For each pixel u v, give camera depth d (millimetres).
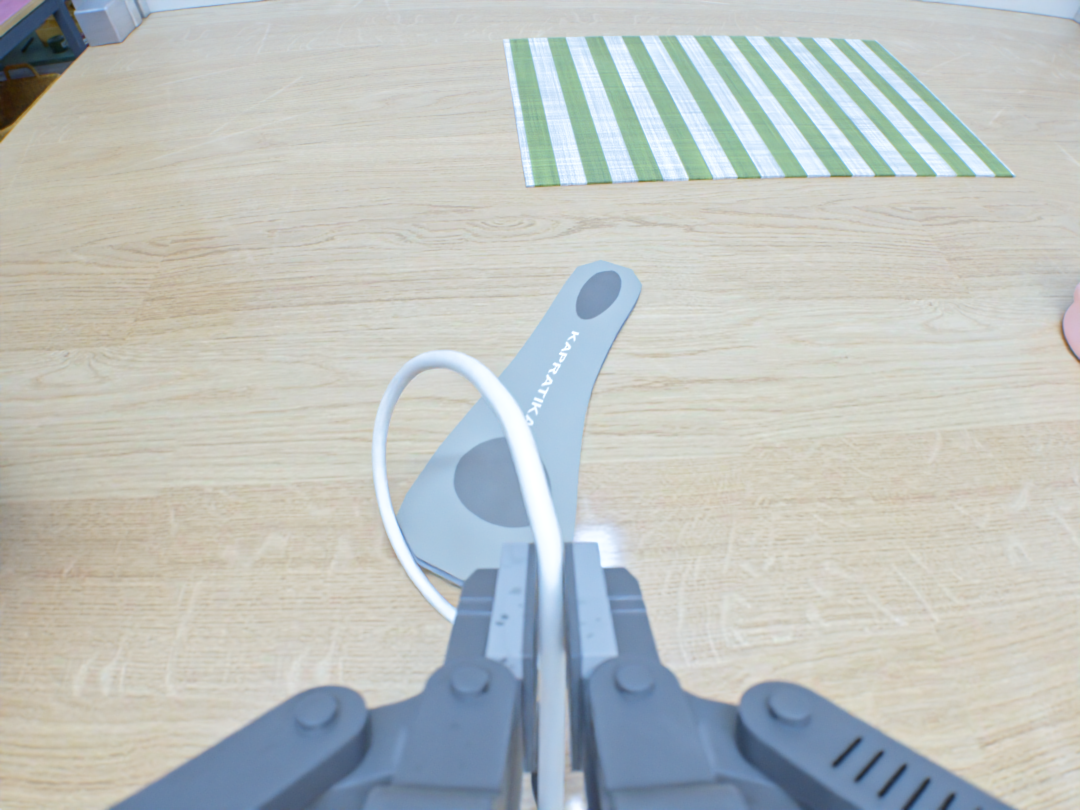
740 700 69
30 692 199
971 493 252
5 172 403
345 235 352
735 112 441
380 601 224
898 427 273
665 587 228
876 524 243
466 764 61
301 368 291
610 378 289
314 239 350
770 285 329
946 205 380
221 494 250
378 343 301
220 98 458
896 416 277
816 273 336
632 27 540
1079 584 226
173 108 451
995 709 199
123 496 248
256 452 263
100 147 419
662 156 401
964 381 290
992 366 296
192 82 478
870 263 342
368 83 469
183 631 215
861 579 229
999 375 292
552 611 109
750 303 320
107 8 510
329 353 297
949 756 190
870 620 220
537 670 95
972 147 424
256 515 244
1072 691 201
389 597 225
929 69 510
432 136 418
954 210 377
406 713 75
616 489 253
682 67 485
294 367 292
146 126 435
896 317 316
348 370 291
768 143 415
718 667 210
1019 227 369
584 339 296
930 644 214
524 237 351
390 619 220
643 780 59
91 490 250
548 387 279
